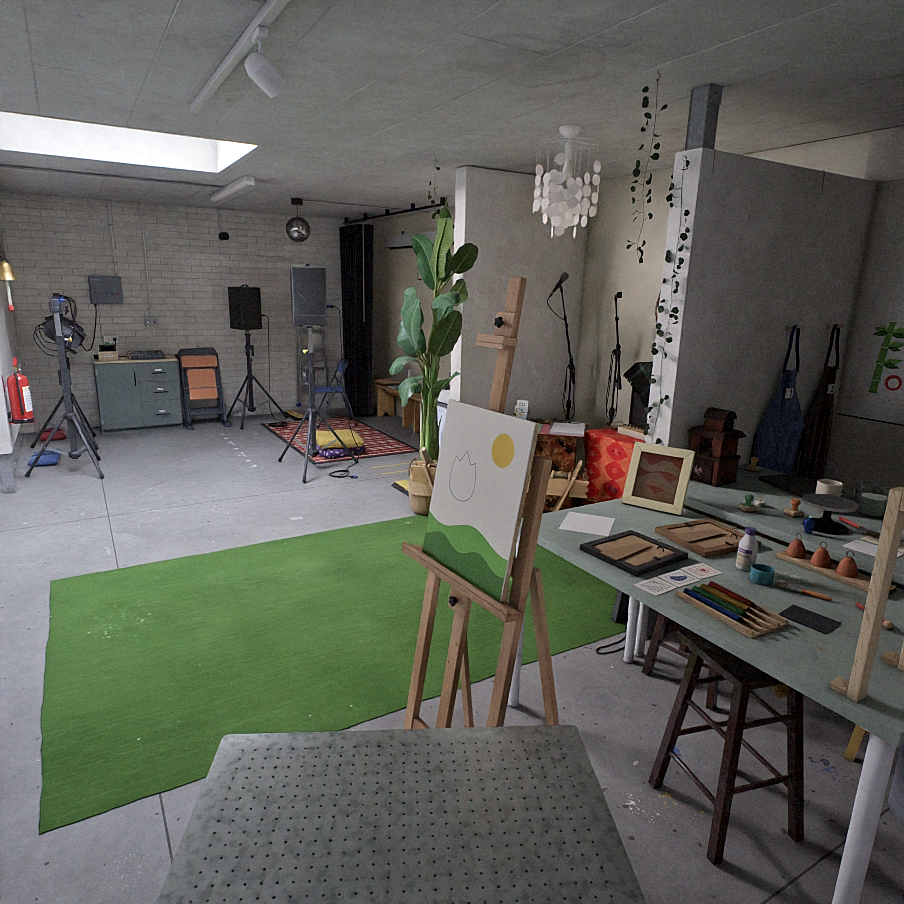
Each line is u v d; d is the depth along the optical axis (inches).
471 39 86.23
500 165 174.65
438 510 77.77
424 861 41.08
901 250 126.49
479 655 119.00
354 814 44.57
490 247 184.50
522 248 190.21
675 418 114.30
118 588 141.16
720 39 84.10
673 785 89.11
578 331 208.86
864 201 128.39
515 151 156.25
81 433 217.92
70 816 81.30
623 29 81.65
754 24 79.17
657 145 97.68
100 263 278.77
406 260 309.05
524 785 47.56
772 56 89.63
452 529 75.25
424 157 166.20
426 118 127.48
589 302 203.88
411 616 132.38
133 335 291.83
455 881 39.76
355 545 167.57
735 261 112.72
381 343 344.54
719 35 82.80
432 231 274.14
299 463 242.68
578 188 127.99
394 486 216.84
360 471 234.34
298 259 321.80
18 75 107.02
